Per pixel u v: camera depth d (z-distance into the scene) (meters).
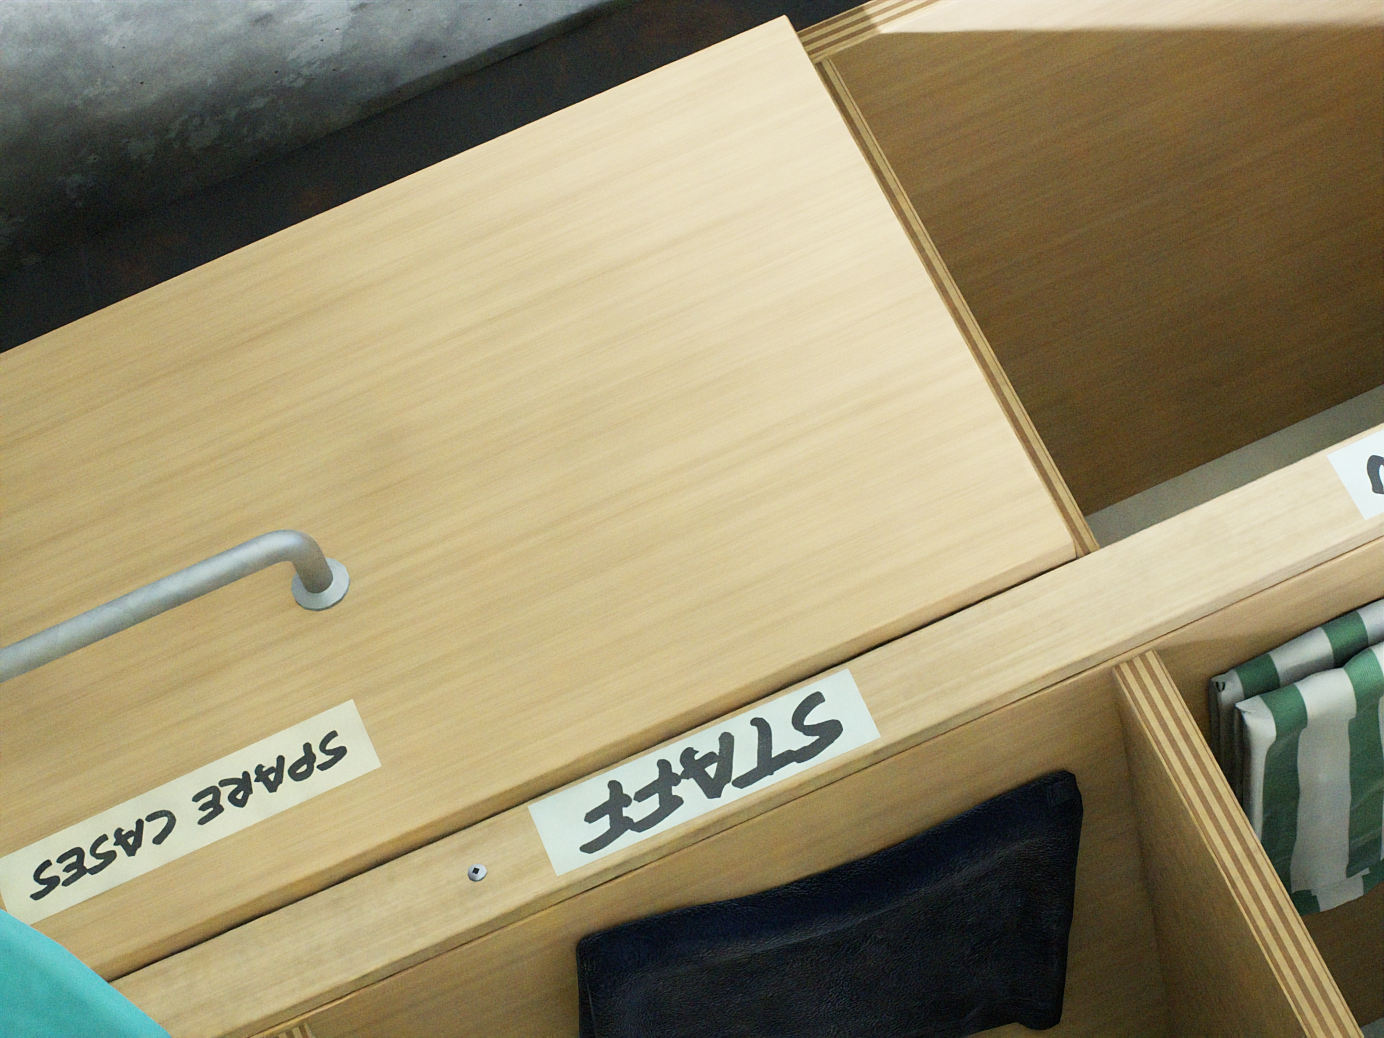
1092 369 1.911
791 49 1.634
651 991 1.526
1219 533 1.492
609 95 1.638
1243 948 1.455
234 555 1.502
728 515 1.523
